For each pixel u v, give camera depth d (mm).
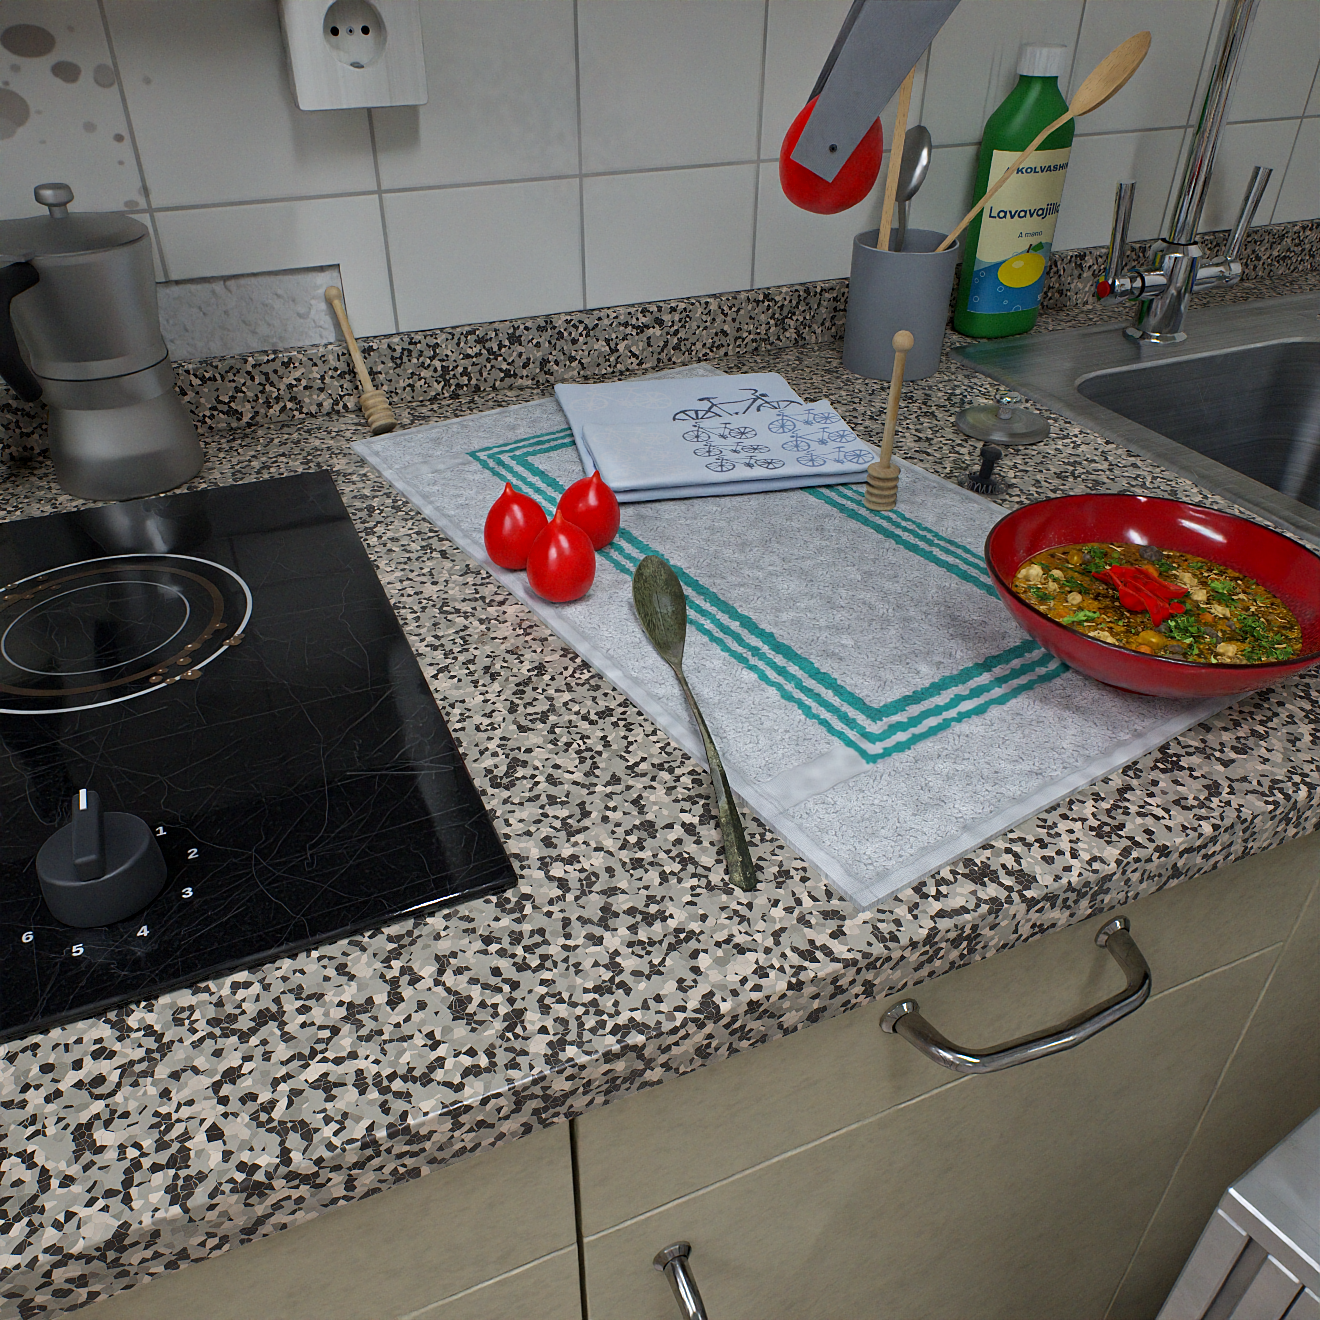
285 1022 376
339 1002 383
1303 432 1017
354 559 630
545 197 816
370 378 822
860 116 377
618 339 887
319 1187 342
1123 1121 701
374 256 789
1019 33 902
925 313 859
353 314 805
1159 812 466
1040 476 742
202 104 699
